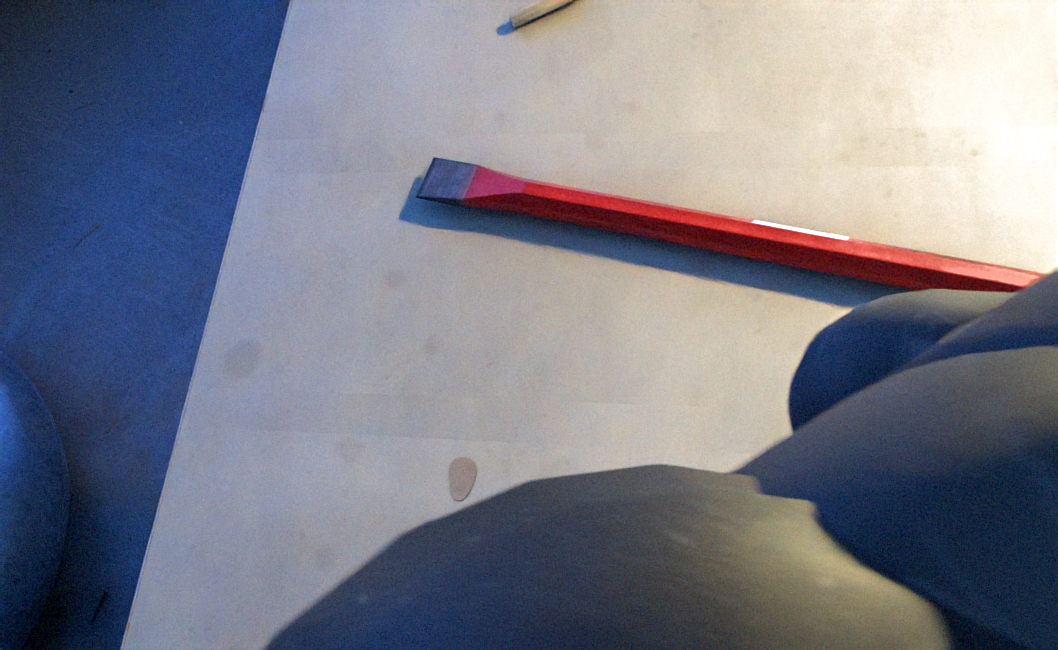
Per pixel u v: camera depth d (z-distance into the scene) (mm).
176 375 1790
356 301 707
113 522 1726
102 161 1969
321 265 722
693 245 662
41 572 1618
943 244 636
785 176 672
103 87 2025
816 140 675
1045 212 630
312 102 767
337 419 683
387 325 697
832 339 107
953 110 662
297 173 750
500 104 733
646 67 718
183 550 676
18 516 1600
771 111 688
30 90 2062
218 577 665
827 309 638
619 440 639
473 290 692
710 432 629
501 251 697
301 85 774
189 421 705
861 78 682
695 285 661
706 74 707
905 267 619
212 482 687
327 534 659
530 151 716
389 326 696
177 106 1973
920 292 109
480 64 747
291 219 739
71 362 1842
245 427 695
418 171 730
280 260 730
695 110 700
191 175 1916
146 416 1776
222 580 664
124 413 1787
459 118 736
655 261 672
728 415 630
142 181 1935
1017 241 627
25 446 1638
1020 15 673
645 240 678
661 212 662
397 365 686
